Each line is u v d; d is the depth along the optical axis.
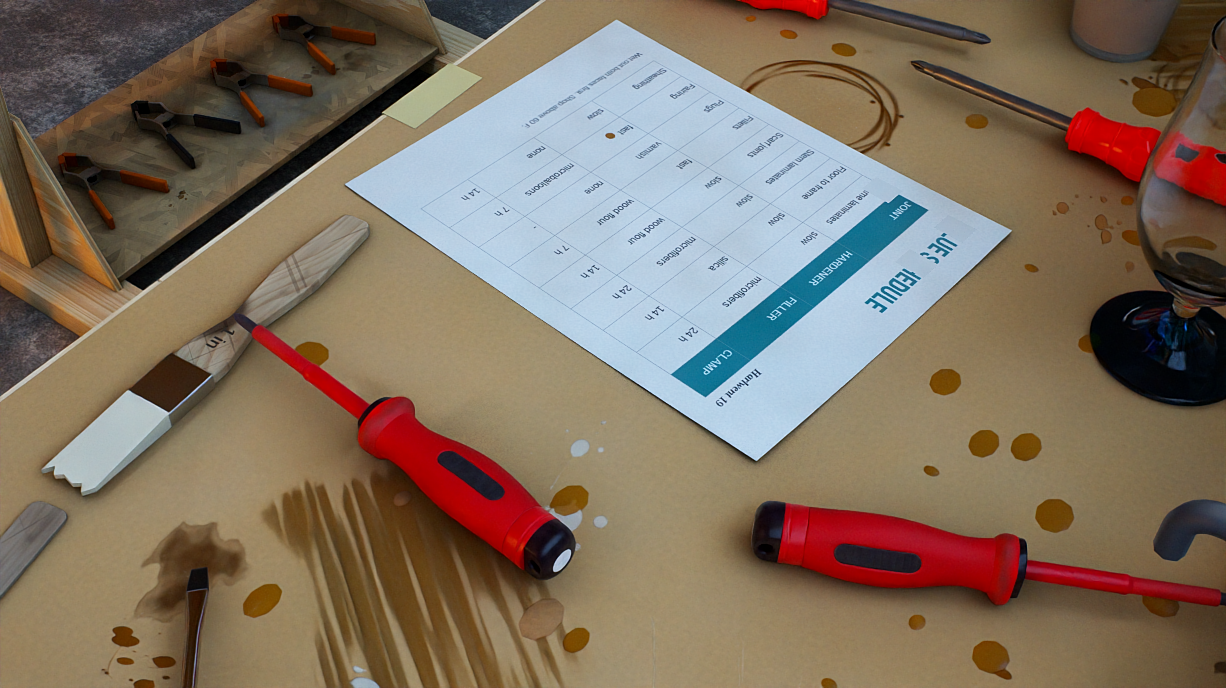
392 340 0.724
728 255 0.772
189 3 2.515
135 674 0.591
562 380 0.709
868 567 0.618
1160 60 0.906
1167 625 0.621
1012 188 0.817
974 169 0.828
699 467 0.673
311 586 0.623
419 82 2.376
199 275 0.752
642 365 0.716
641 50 0.895
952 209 0.801
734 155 0.830
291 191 0.799
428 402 0.697
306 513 0.649
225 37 2.362
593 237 0.779
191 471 0.664
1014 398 0.708
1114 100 0.877
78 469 0.654
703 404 0.698
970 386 0.713
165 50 2.419
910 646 0.611
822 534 0.619
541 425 0.688
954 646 0.611
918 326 0.740
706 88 0.872
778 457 0.679
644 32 0.911
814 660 0.605
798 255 0.774
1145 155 0.804
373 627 0.610
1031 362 0.725
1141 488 0.672
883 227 0.791
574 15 0.922
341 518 0.648
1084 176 0.826
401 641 0.606
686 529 0.649
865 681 0.599
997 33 0.921
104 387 0.697
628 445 0.681
